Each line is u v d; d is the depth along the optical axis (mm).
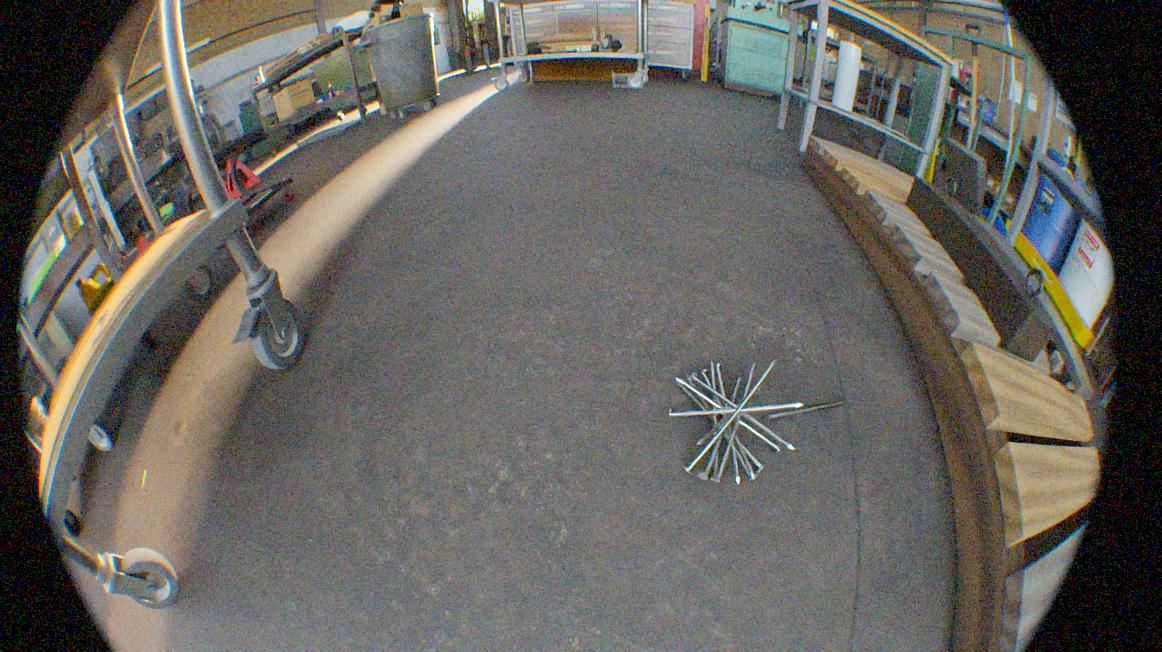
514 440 402
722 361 461
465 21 4650
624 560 303
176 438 375
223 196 295
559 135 1220
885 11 2002
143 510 245
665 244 657
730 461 364
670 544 309
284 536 300
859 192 665
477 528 331
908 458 315
